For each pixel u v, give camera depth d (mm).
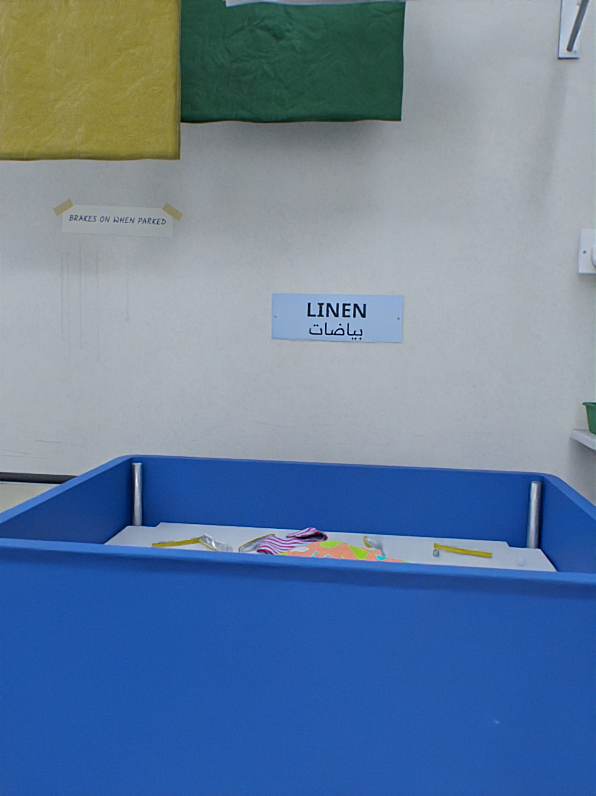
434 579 820
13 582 883
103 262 1488
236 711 865
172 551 849
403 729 843
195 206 1453
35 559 876
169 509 1471
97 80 1232
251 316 1463
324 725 854
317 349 1454
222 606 854
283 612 845
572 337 1392
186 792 884
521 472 1394
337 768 857
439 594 821
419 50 1371
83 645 881
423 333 1425
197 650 863
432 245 1405
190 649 864
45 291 1510
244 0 1074
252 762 870
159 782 887
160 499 1471
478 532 1400
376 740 848
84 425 1530
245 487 1447
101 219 1479
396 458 1458
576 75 1342
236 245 1452
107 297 1495
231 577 849
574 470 1418
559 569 1230
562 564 1213
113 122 1238
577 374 1398
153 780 888
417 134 1387
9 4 1238
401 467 1416
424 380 1435
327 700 850
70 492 1173
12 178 1493
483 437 1432
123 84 1230
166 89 1220
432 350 1426
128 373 1507
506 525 1392
